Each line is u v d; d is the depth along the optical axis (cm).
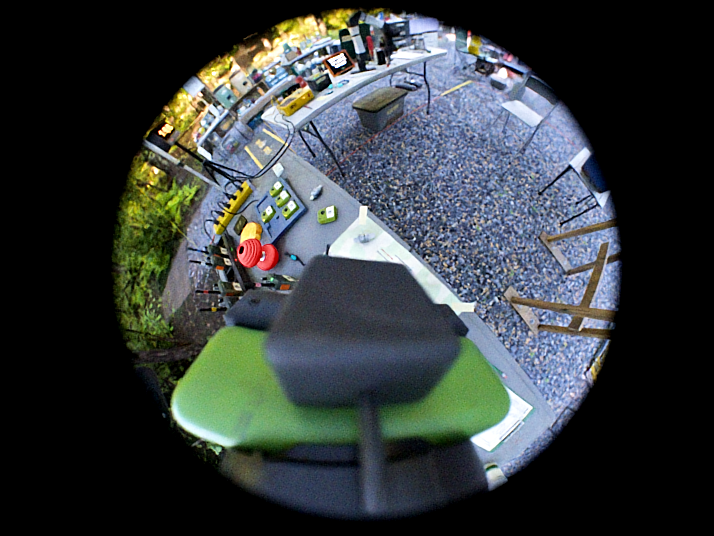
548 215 92.4
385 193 131.1
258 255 42.4
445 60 162.4
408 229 121.5
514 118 113.1
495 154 113.4
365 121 141.3
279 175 62.9
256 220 61.2
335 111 173.5
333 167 149.5
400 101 123.7
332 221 51.5
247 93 173.7
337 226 50.7
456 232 112.3
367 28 54.8
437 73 155.1
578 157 49.2
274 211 55.9
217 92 124.7
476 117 125.4
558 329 59.6
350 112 165.4
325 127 169.9
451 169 121.5
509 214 103.0
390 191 130.6
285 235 55.3
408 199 125.8
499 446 24.7
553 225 90.4
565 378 63.2
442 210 117.3
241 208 66.4
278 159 66.6
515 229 100.1
